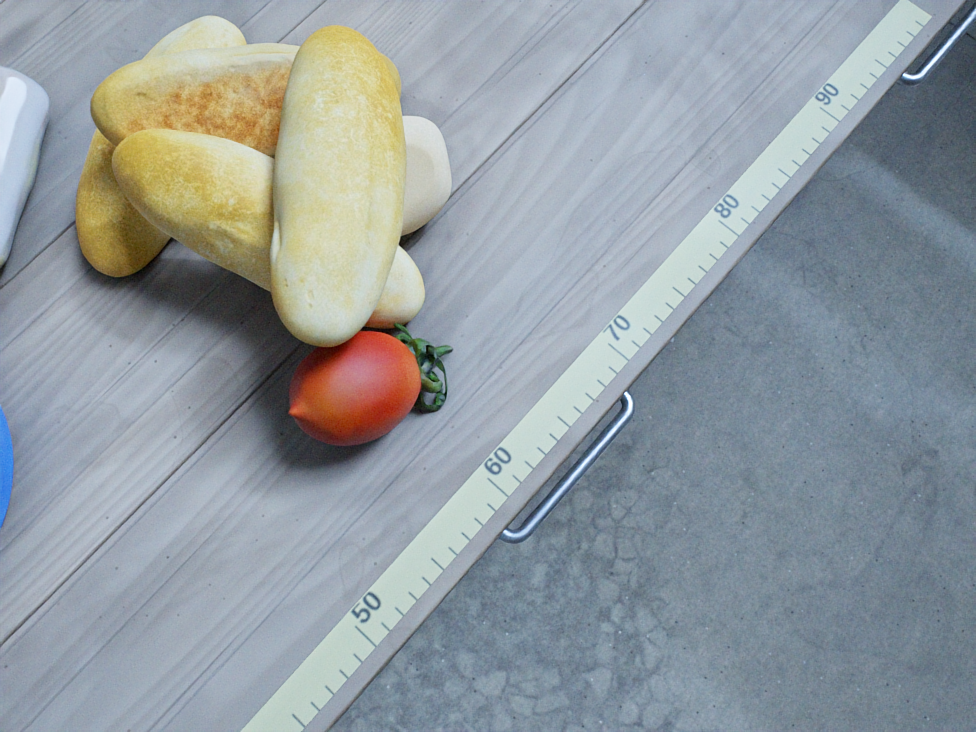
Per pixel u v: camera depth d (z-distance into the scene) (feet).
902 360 4.087
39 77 1.653
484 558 3.821
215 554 1.400
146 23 1.689
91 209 1.456
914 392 4.043
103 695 1.339
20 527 1.412
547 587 3.787
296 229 1.192
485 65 1.664
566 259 1.549
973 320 4.145
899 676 3.685
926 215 4.302
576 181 1.594
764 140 1.619
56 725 1.326
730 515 3.878
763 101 1.643
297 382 1.300
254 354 1.497
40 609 1.375
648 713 3.641
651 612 3.758
